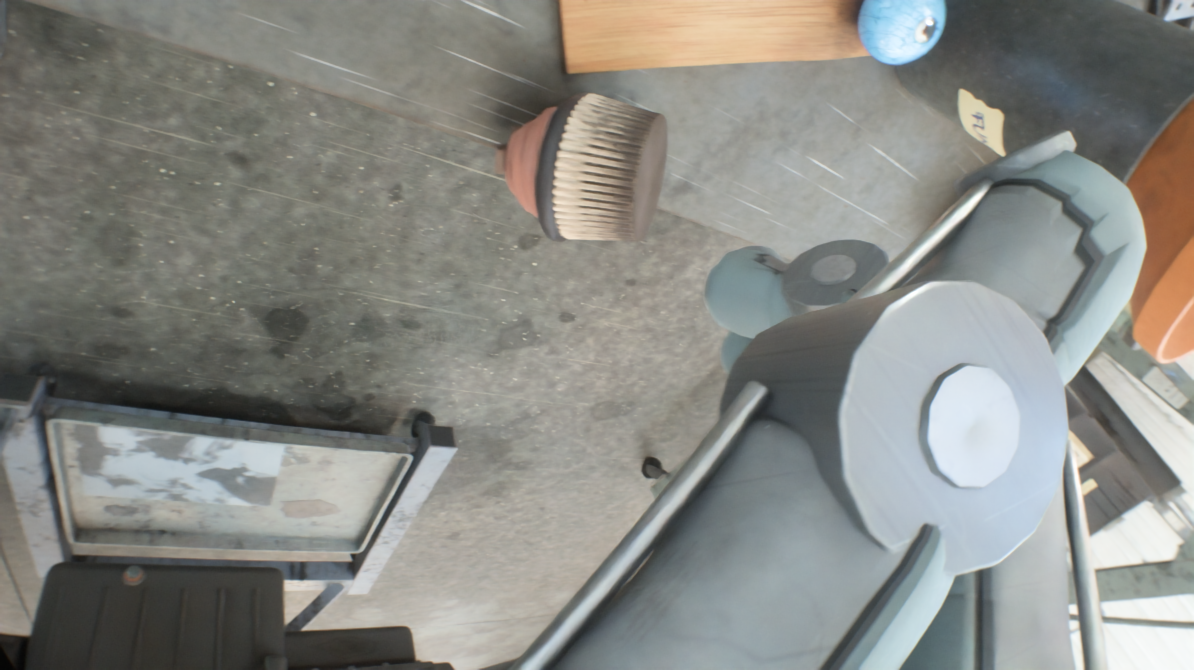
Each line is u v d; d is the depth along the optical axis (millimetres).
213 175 990
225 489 1425
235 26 176
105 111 835
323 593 1852
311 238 1162
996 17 216
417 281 1338
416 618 2876
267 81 912
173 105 875
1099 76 180
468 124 235
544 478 2182
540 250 1395
